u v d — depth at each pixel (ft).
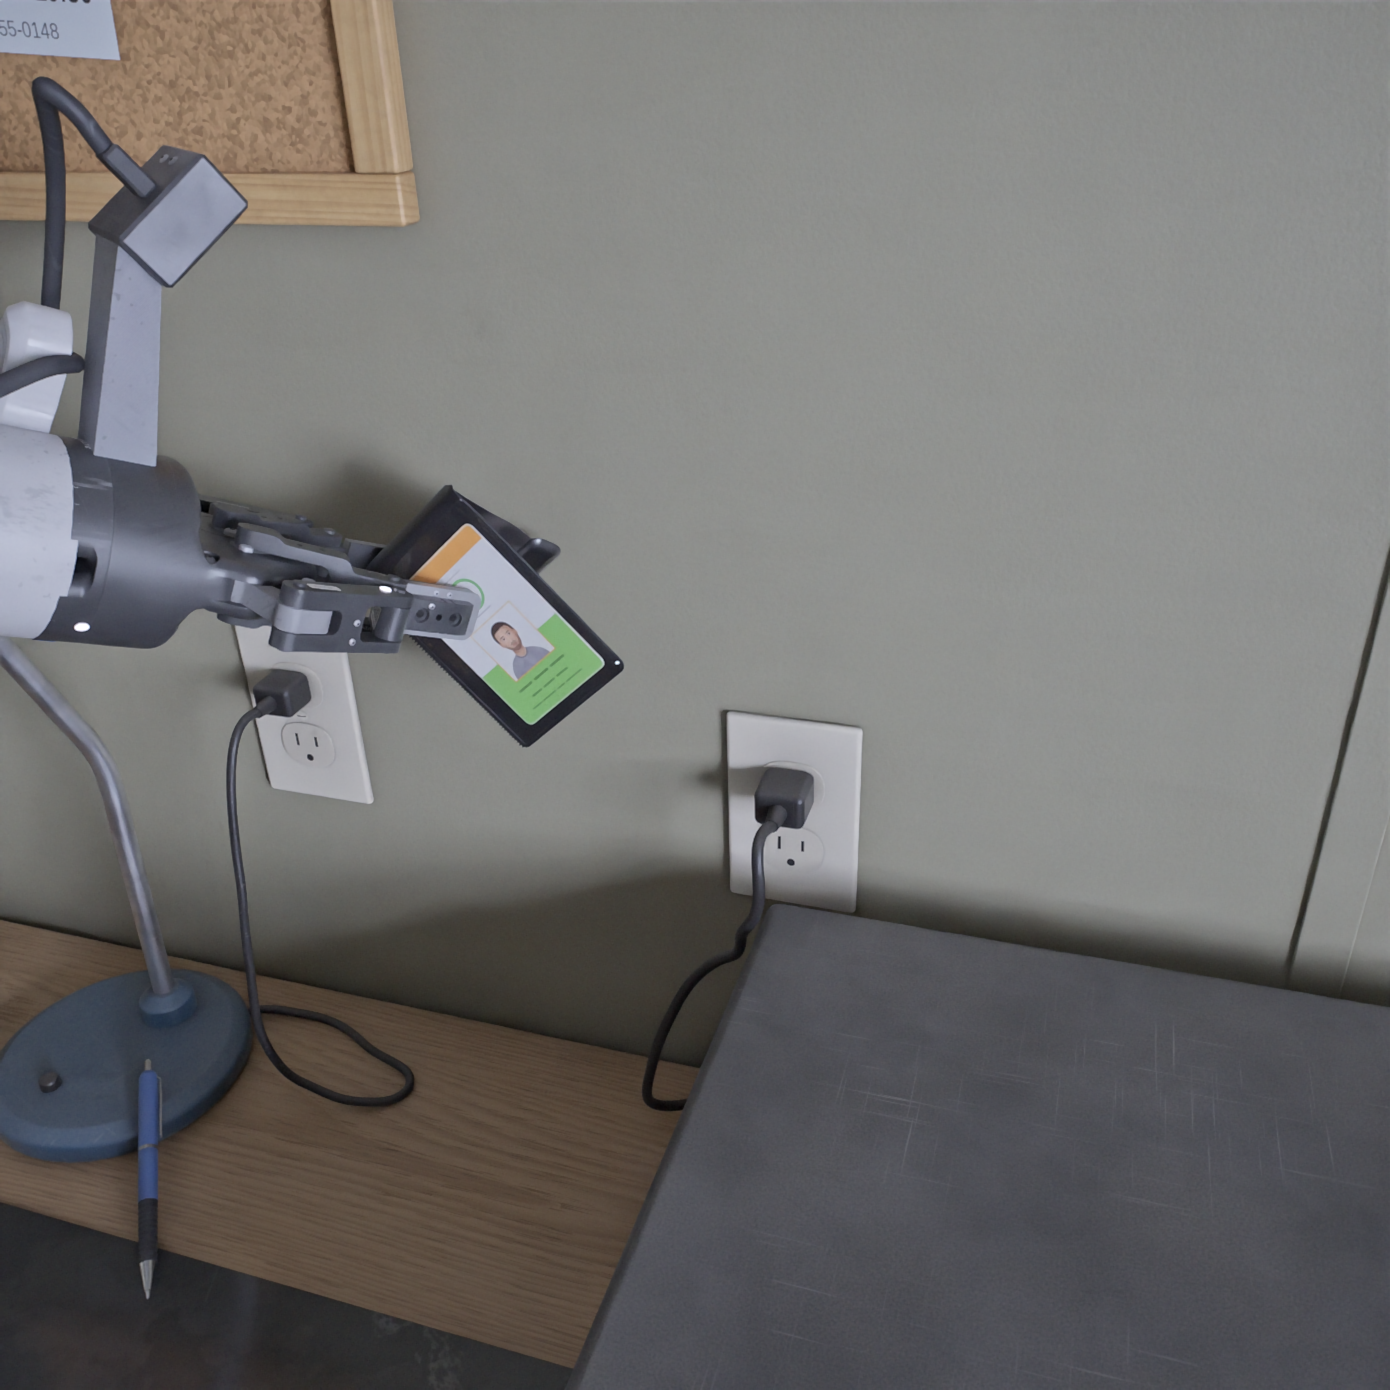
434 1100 2.416
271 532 1.630
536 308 1.883
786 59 1.621
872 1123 1.648
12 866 2.909
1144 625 1.824
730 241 1.750
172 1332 1.997
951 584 1.886
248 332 2.055
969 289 1.684
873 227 1.684
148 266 1.409
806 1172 1.582
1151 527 1.756
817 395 1.814
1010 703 1.947
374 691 2.329
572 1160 2.279
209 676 2.439
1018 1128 1.633
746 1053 1.765
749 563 1.972
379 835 2.499
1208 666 1.824
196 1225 2.180
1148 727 1.896
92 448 1.484
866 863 2.170
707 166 1.713
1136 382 1.674
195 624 2.387
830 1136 1.631
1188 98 1.507
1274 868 1.940
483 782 2.351
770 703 2.079
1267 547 1.721
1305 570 1.720
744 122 1.672
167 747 2.567
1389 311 1.546
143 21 1.831
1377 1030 1.767
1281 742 1.843
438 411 2.015
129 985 2.636
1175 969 2.079
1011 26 1.528
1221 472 1.694
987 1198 1.539
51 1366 1.952
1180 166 1.543
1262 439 1.659
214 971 2.766
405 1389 1.902
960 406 1.759
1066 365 1.691
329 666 2.310
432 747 2.349
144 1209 2.145
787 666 2.037
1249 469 1.681
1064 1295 1.421
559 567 2.082
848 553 1.913
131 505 1.471
